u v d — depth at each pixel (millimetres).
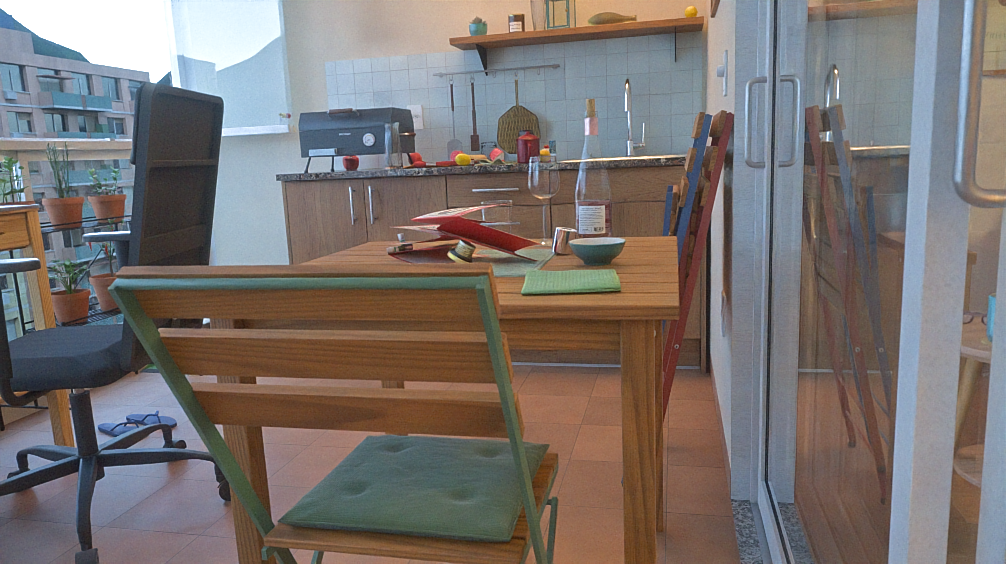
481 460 1142
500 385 744
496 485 1050
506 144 3582
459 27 3602
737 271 1866
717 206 2522
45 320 2450
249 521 1268
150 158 1695
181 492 2176
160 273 759
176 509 2069
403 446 1224
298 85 3853
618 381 3024
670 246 1579
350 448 2450
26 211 2376
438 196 3201
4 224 2311
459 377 777
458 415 818
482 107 3641
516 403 789
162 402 3026
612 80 3473
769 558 1686
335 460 2357
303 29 3790
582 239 1430
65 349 1876
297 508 1027
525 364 3317
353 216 3266
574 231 1513
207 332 817
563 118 3559
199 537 1906
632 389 1067
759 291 1844
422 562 1740
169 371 841
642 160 2934
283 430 2644
